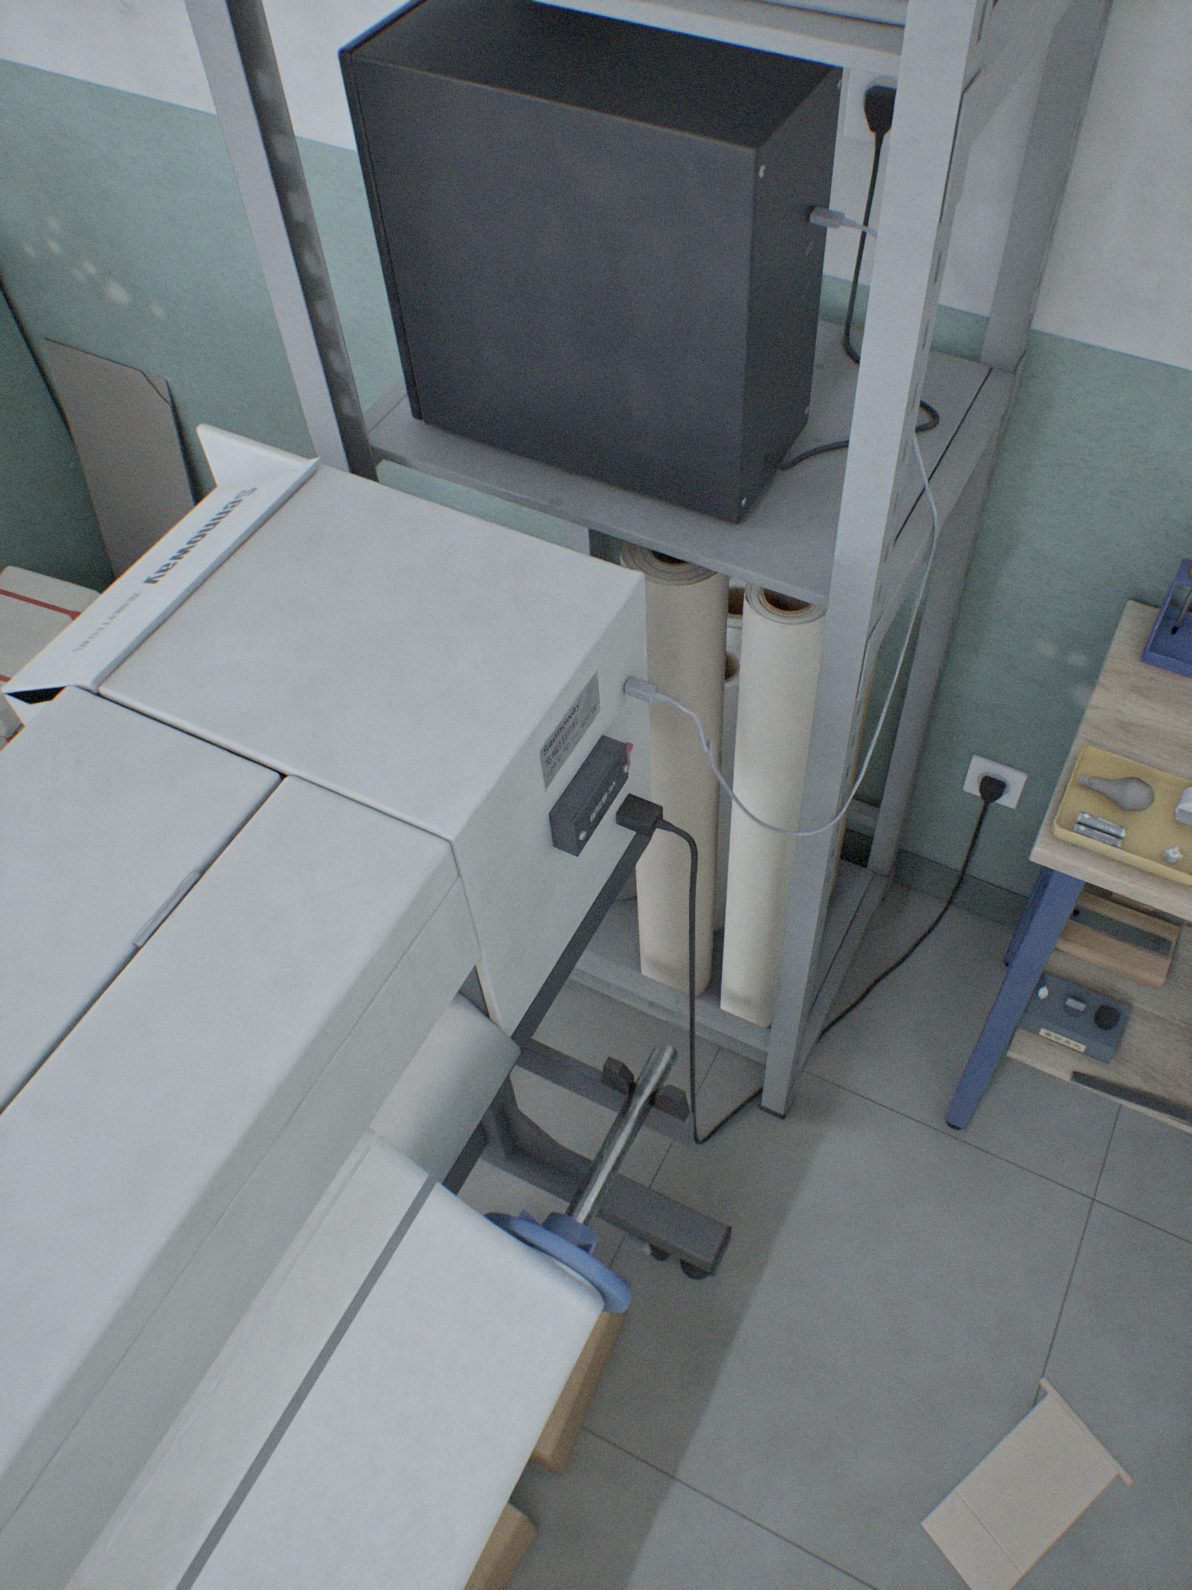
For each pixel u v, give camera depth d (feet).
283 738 2.941
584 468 3.936
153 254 6.120
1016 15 2.596
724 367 3.403
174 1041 2.481
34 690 3.224
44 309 6.846
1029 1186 6.187
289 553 3.317
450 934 2.947
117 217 6.039
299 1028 2.498
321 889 2.692
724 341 3.340
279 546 3.333
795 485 3.977
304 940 2.617
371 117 3.313
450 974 3.036
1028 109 3.851
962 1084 5.950
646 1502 5.371
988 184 4.074
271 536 3.357
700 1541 5.286
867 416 2.980
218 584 3.248
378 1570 3.002
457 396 3.951
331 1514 3.004
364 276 5.602
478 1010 3.492
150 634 3.151
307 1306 3.050
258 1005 2.528
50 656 3.334
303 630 3.150
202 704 3.004
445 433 4.131
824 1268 5.952
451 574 3.270
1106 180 3.902
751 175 2.954
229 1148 2.357
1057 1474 5.432
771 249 3.222
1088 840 4.199
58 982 2.566
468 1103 3.435
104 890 2.698
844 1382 5.655
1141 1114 6.409
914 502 3.935
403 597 3.220
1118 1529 5.315
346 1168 3.172
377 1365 3.154
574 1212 3.655
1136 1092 5.416
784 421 3.869
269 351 6.269
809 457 4.060
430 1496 3.106
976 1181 6.202
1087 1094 6.473
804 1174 6.221
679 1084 6.503
